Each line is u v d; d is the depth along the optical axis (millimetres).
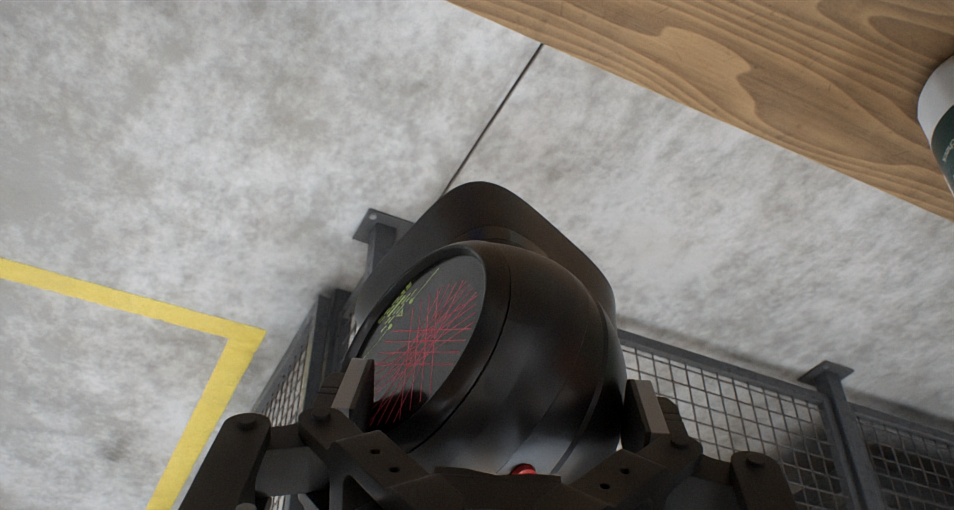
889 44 646
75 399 2560
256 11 1561
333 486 215
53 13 1563
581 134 1780
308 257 2073
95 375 2462
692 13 626
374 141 1794
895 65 661
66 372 2451
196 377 2470
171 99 1712
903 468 2891
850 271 2113
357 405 243
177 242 2033
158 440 2745
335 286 2157
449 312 275
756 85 675
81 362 2412
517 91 1696
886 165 739
